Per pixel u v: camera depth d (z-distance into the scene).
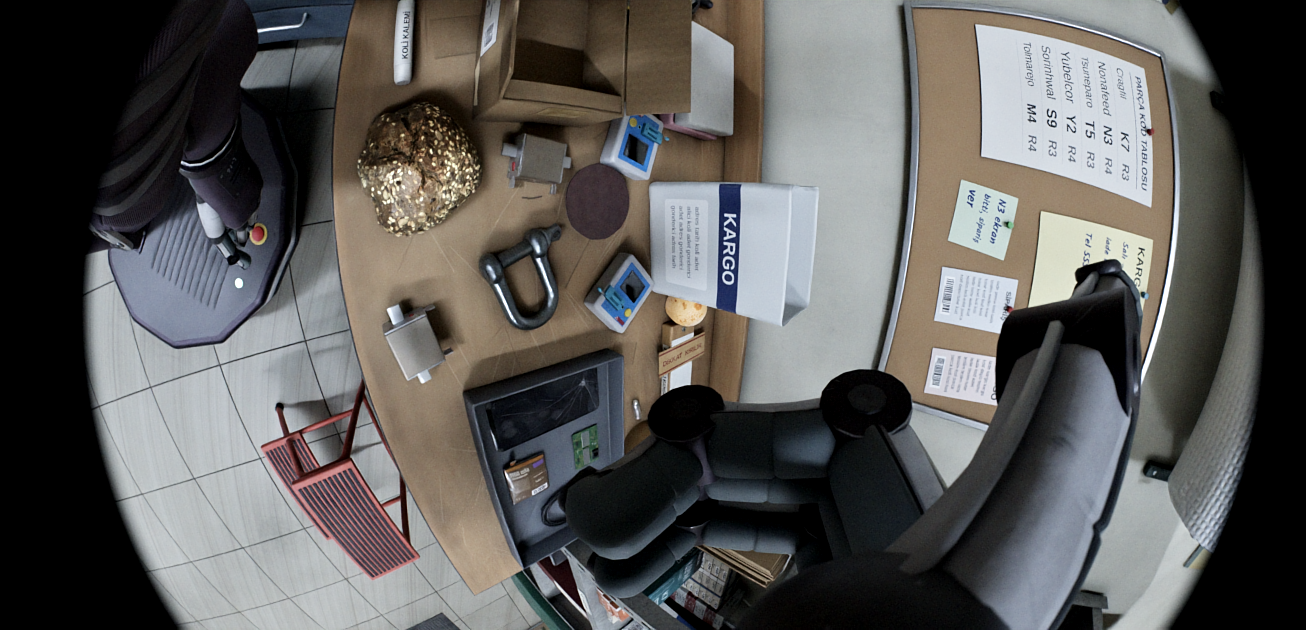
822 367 0.574
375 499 0.519
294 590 0.492
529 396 0.389
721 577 0.665
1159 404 0.152
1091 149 0.201
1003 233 0.329
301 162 0.537
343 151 0.186
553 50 0.301
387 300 0.250
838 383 0.054
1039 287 0.303
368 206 0.218
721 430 0.055
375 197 0.213
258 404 0.515
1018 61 0.238
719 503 0.074
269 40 0.273
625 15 0.279
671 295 0.497
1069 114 0.211
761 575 0.408
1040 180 0.274
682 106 0.303
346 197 0.200
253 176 0.137
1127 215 0.181
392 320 0.245
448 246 0.287
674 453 0.054
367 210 0.218
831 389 0.054
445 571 1.090
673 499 0.053
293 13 0.253
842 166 0.480
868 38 0.386
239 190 0.122
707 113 0.444
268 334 0.544
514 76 0.281
